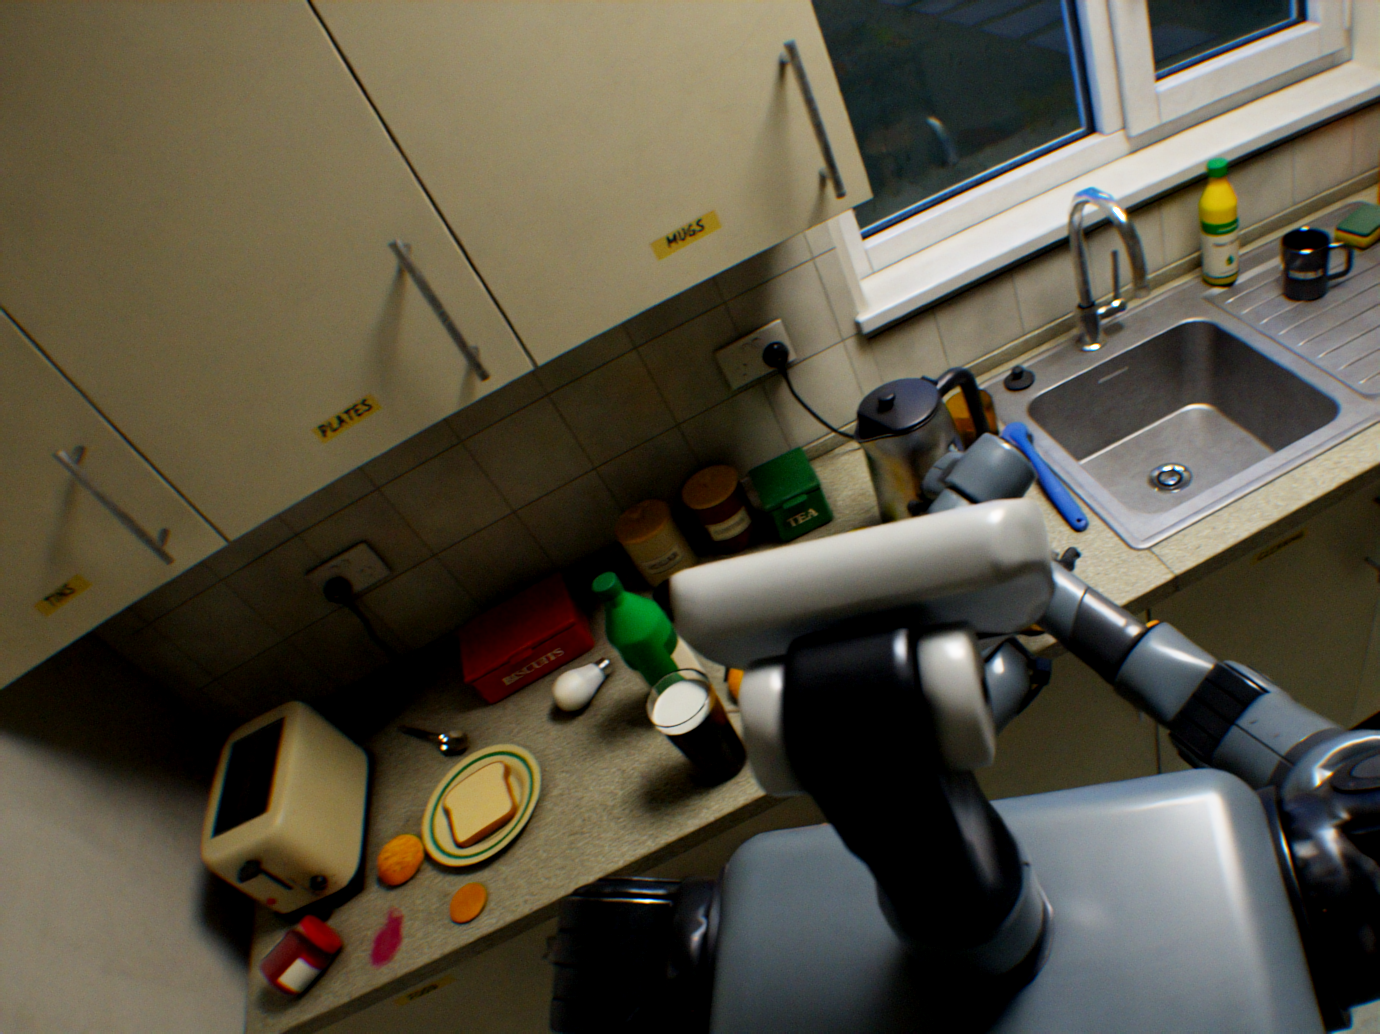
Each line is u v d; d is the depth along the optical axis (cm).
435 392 95.4
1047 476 128.8
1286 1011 33.5
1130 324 150.1
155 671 136.9
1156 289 154.8
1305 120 140.5
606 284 94.5
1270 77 143.8
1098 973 37.0
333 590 135.6
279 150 75.2
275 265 81.4
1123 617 77.0
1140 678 74.1
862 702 24.6
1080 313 144.4
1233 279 147.7
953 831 27.5
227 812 118.1
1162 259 152.1
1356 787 40.8
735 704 123.9
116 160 70.2
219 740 147.7
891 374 149.3
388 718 147.3
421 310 89.4
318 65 72.0
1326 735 52.4
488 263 88.8
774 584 26.5
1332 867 38.1
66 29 62.4
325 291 84.7
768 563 26.9
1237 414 149.1
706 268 97.1
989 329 150.0
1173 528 117.6
